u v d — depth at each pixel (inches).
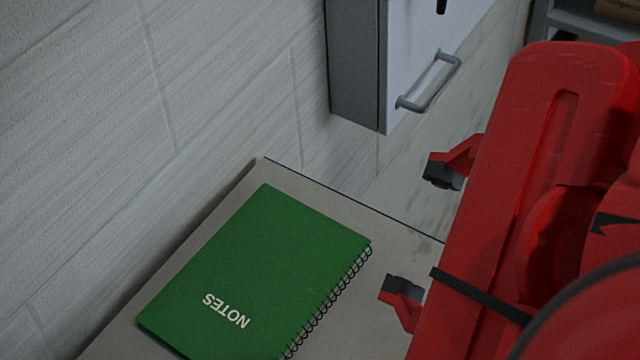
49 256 26.31
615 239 10.53
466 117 64.44
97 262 28.71
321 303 29.66
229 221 32.62
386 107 38.31
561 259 12.67
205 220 33.33
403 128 52.09
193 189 32.55
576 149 13.07
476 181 14.66
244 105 33.64
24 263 25.38
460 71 58.55
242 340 28.70
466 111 63.79
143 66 26.95
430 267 31.17
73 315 28.61
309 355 28.69
